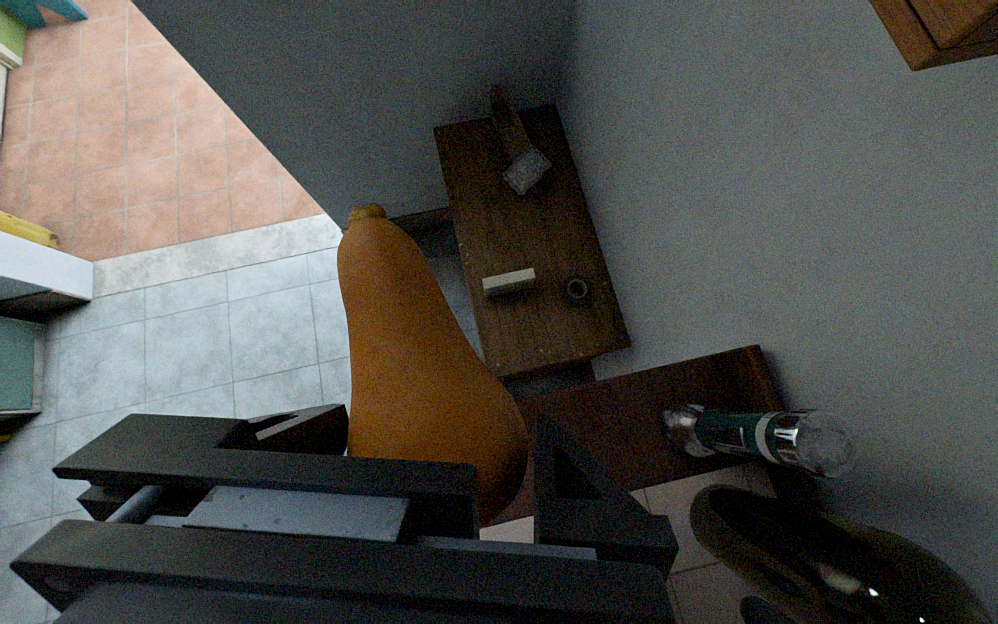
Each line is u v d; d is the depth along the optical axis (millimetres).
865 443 311
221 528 63
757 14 322
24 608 1080
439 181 1099
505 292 756
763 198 358
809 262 325
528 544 65
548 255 783
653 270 607
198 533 60
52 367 1244
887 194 255
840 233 293
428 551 57
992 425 227
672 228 525
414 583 53
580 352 735
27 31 1579
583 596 51
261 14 583
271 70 671
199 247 1336
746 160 369
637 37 506
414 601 52
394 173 1019
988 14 155
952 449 251
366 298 116
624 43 542
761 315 395
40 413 1209
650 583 52
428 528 72
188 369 1237
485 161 837
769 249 365
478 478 107
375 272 116
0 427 1200
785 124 319
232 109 728
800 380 363
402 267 119
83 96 1498
